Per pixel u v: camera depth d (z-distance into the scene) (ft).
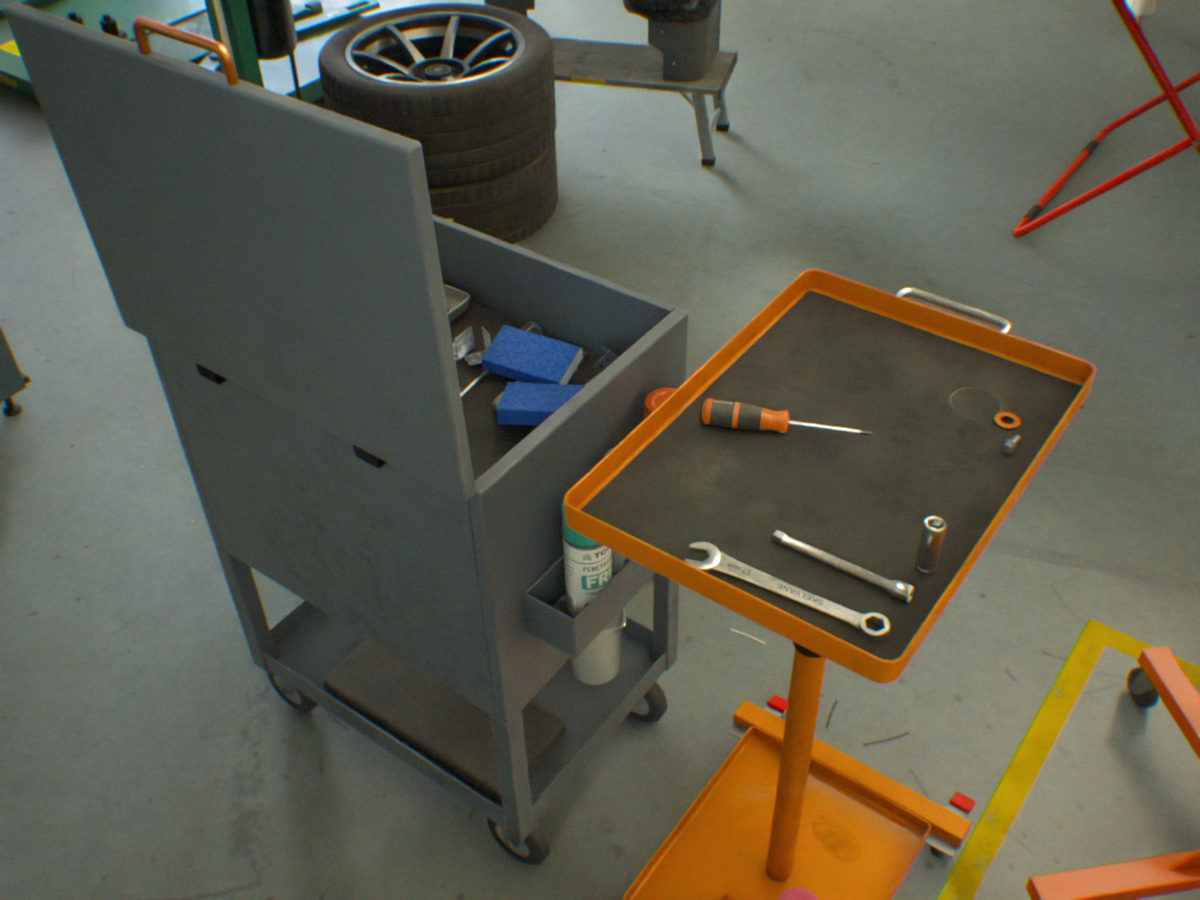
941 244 11.664
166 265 4.971
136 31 4.136
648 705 7.336
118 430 9.821
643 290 11.184
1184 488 9.012
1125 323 10.613
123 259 5.180
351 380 4.604
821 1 16.396
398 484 5.028
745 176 12.771
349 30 11.578
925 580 3.887
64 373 10.423
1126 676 7.714
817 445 4.398
